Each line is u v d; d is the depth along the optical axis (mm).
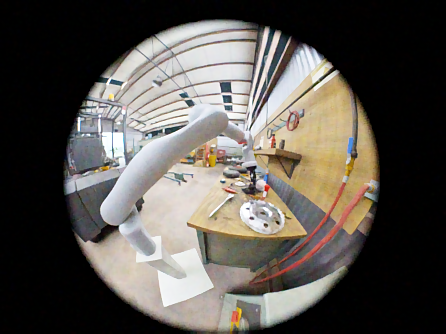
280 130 691
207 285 395
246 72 2195
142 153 123
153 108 4914
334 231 66
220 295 312
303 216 409
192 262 619
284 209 473
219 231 318
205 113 148
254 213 404
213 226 342
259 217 373
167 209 1427
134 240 152
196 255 715
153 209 1312
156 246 251
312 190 296
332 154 176
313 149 296
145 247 185
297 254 303
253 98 2760
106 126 3587
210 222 364
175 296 229
